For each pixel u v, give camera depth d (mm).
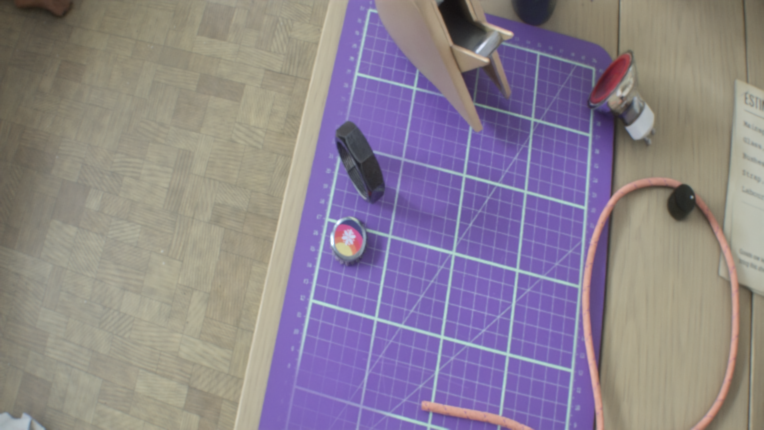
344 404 416
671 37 503
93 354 1172
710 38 504
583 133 474
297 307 435
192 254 1232
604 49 496
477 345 427
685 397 418
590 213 455
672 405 416
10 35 1389
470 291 438
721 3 515
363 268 443
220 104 1328
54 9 1379
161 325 1190
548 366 423
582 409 414
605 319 435
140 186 1274
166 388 1155
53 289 1209
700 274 444
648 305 437
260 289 1212
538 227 452
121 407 1143
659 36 504
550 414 414
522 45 496
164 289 1211
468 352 426
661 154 472
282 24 1385
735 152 471
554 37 498
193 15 1395
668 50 500
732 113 483
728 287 441
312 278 441
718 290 440
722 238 446
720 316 434
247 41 1373
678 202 443
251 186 1274
